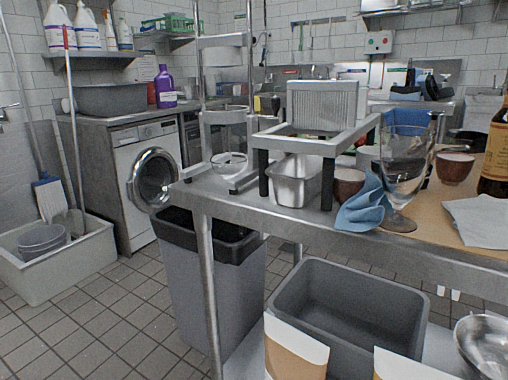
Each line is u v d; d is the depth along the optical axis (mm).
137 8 2622
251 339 1171
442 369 1025
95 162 2060
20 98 2008
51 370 1378
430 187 678
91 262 2003
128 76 2648
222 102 2738
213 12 3418
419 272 468
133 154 2102
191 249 1180
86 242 1951
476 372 886
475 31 2286
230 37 666
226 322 1230
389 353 666
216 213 686
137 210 2201
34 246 1769
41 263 1739
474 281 428
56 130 2221
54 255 1792
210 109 786
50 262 1780
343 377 985
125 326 1601
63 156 2289
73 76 2265
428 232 501
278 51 3212
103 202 2157
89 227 2254
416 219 544
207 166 819
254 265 1199
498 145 574
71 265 1891
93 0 2306
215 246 1086
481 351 1045
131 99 2024
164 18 2479
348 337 1157
